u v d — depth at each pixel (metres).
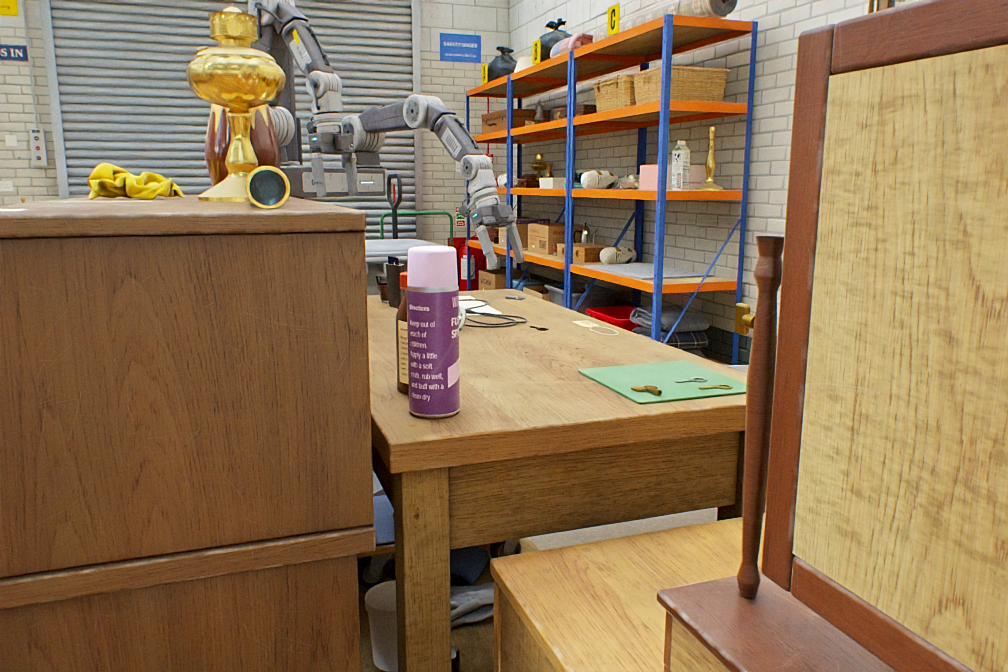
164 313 0.789
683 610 0.638
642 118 4.937
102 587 0.808
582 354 1.355
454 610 1.699
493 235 7.127
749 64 4.228
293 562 0.873
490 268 7.792
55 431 0.774
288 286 0.825
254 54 1.172
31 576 0.787
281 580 0.890
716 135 4.547
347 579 0.917
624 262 5.192
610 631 0.773
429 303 0.952
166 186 1.338
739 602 0.650
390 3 7.167
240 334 0.817
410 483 0.944
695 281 4.303
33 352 0.755
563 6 6.419
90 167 6.599
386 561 1.862
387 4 7.165
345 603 0.922
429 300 0.951
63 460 0.781
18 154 6.452
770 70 4.069
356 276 0.847
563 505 1.039
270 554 0.862
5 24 6.263
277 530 0.868
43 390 0.764
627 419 0.996
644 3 5.211
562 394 1.097
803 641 0.595
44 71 6.411
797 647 0.587
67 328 0.761
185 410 0.812
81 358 0.770
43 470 0.777
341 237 0.834
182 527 0.833
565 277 5.286
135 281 0.774
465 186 7.778
